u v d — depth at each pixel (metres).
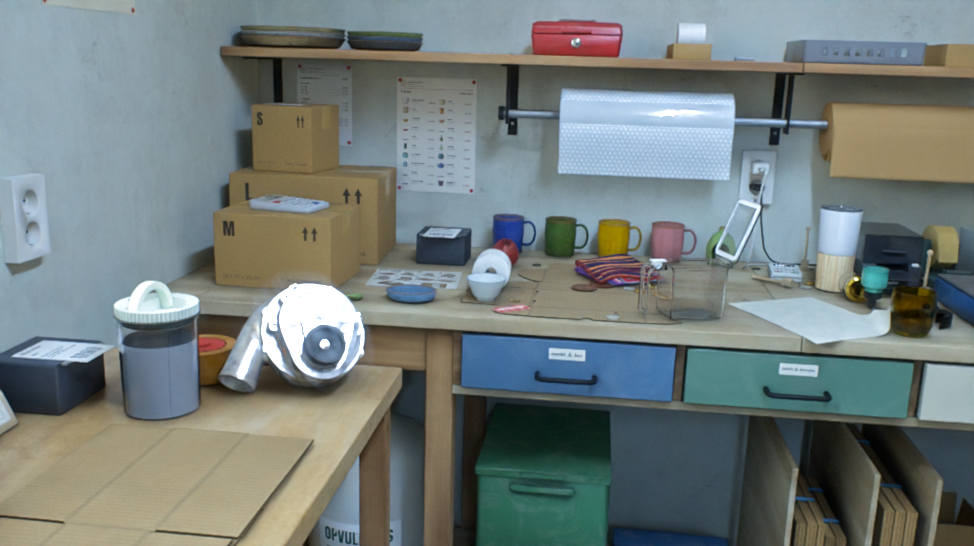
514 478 1.923
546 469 1.922
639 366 1.710
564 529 1.935
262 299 1.803
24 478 1.062
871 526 1.809
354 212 1.992
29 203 1.420
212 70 2.080
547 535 1.943
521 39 2.257
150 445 1.145
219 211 1.879
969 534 2.039
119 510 0.979
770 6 2.168
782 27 2.175
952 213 2.223
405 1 2.272
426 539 1.873
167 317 1.210
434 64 2.298
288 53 2.087
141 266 1.803
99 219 1.640
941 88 2.162
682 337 1.683
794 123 2.082
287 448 1.148
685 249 2.325
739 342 1.672
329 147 2.215
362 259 2.134
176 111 1.915
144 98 1.777
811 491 2.105
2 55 1.350
